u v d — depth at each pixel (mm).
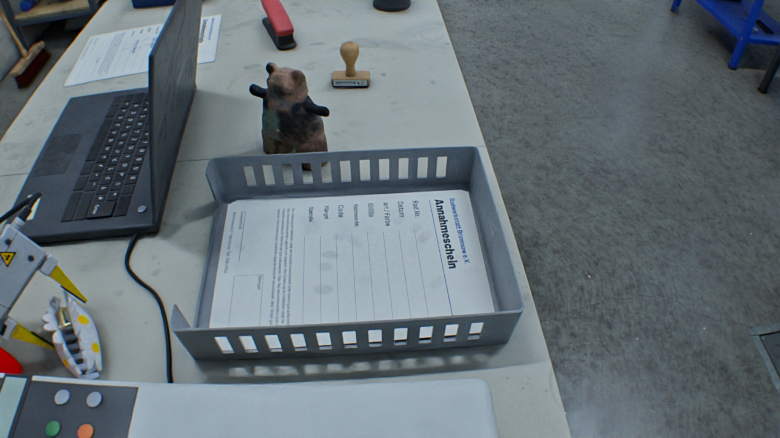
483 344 518
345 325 463
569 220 1704
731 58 2510
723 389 1271
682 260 1592
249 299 544
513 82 2290
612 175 1870
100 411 257
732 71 2515
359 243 603
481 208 621
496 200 669
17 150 727
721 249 1627
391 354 513
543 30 2679
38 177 658
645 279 1537
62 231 589
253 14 1043
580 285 1519
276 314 533
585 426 1214
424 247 601
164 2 1083
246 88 840
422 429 262
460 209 645
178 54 593
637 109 2187
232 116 785
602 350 1365
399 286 562
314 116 655
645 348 1368
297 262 581
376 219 630
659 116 2159
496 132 2025
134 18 1050
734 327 1411
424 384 282
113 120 751
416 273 575
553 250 1612
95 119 753
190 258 590
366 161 716
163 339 513
